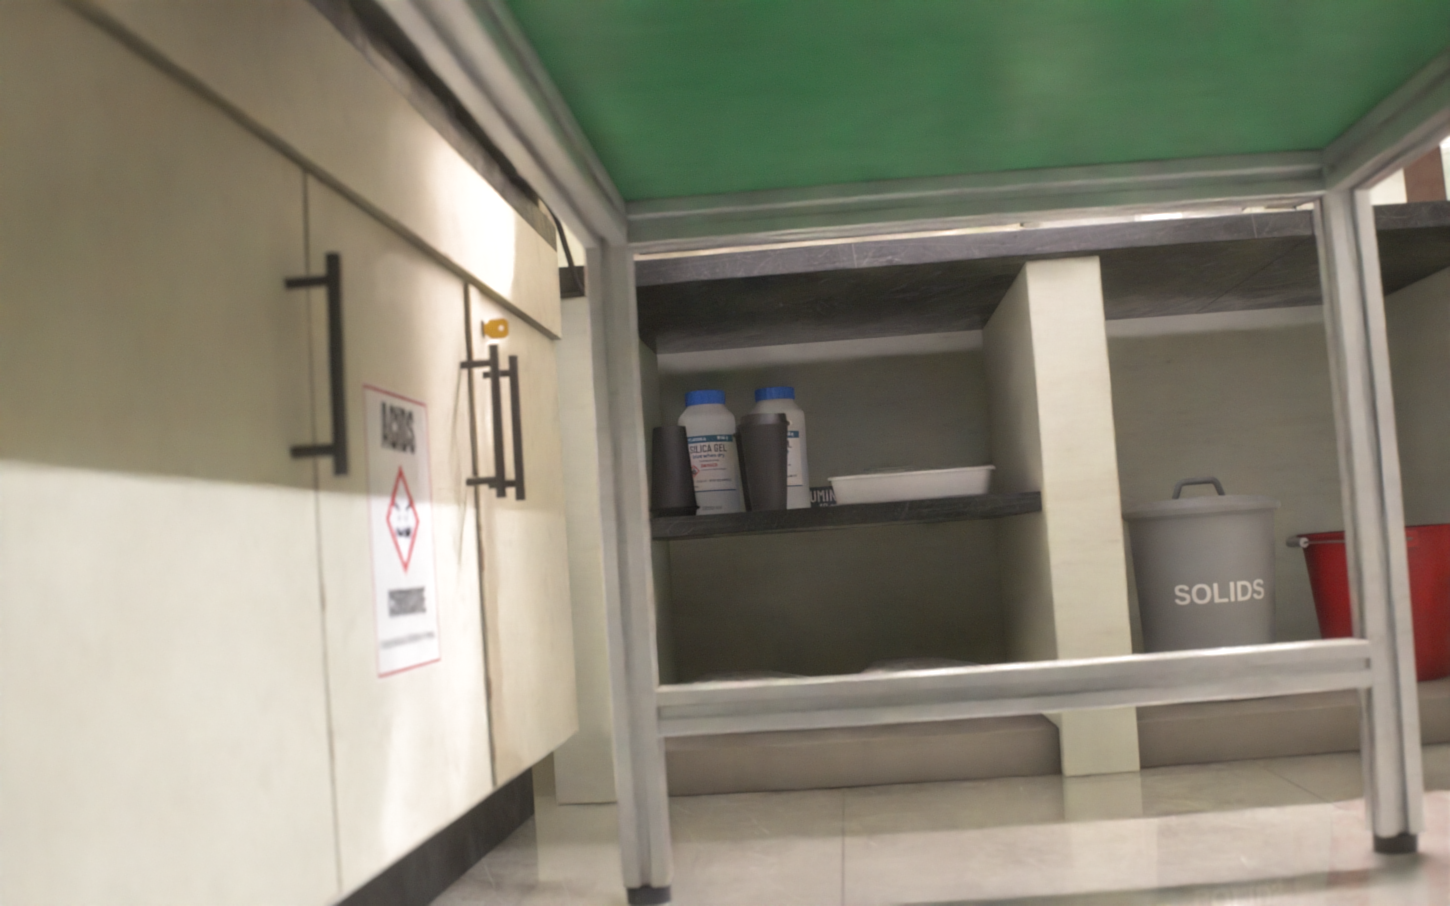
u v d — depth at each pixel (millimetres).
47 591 712
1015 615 2595
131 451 815
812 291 2284
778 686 1486
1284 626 2755
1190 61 1173
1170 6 1043
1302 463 2773
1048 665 1469
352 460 1203
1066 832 1698
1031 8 1034
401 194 1363
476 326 1640
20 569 688
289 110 1078
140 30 833
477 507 1603
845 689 1481
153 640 824
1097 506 2104
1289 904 1288
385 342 1317
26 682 685
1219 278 2400
